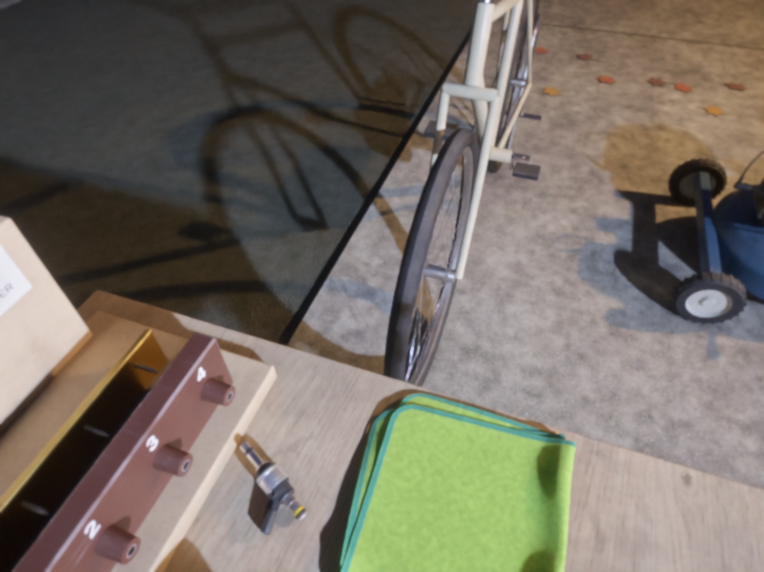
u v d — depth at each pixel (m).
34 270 0.409
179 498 0.380
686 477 0.404
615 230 1.809
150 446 0.353
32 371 0.430
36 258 0.408
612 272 1.668
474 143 1.147
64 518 0.309
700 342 1.472
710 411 1.322
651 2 3.330
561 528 0.365
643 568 0.361
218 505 0.395
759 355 1.438
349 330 1.520
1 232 0.375
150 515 0.372
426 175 2.052
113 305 0.537
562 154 2.141
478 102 1.148
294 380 0.471
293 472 0.412
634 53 2.804
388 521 0.376
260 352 0.493
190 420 0.394
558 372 1.410
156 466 0.361
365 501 0.387
